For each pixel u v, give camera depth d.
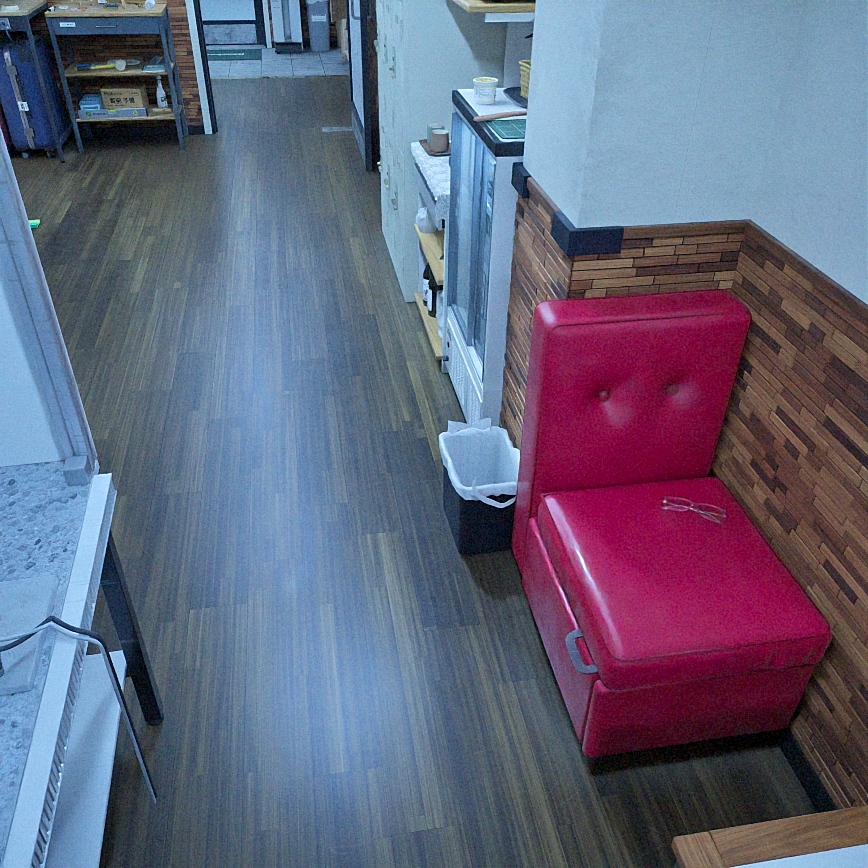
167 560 2.287
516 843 1.636
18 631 1.108
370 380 3.099
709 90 1.590
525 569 2.039
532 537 1.943
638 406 1.801
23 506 1.346
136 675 1.740
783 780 1.757
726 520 1.784
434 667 1.991
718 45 1.543
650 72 1.550
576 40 1.620
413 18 2.981
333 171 5.210
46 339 1.271
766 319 1.729
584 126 1.617
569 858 1.613
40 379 1.309
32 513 1.331
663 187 1.692
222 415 2.891
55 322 1.288
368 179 5.086
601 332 1.686
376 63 5.037
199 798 1.707
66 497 1.366
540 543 1.893
